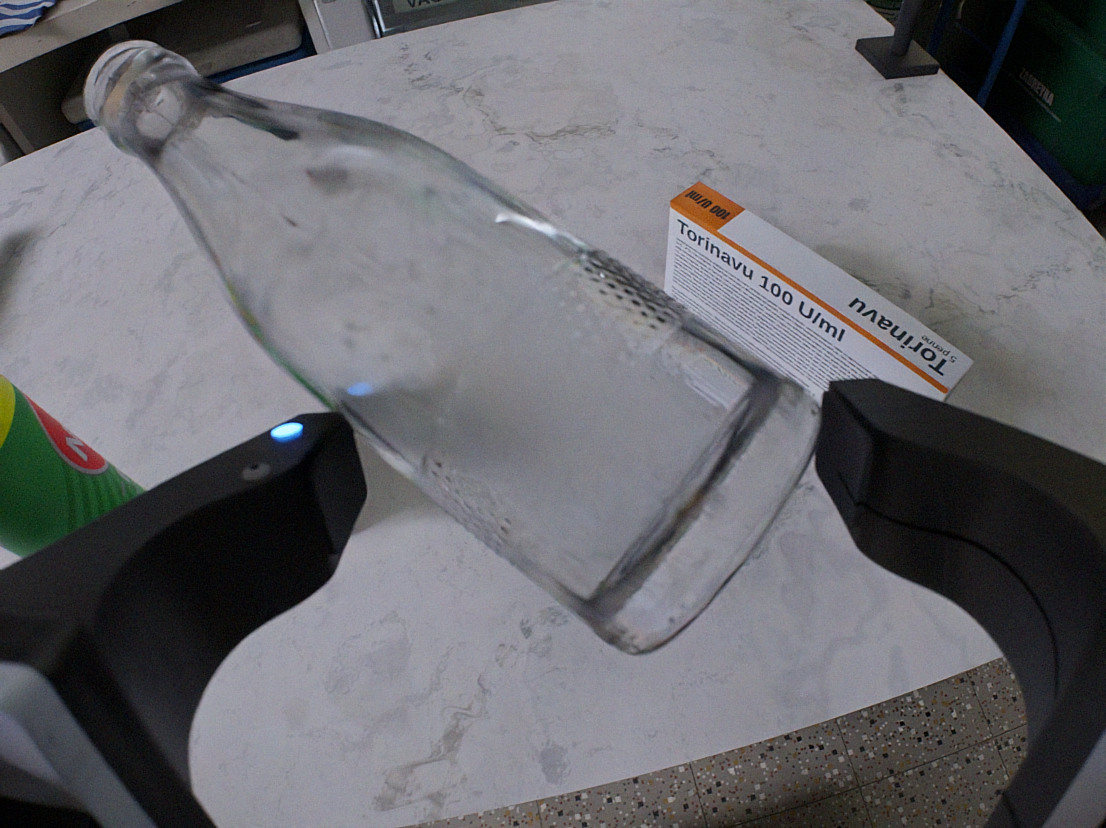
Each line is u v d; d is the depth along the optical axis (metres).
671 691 0.303
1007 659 0.075
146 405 0.422
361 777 0.293
